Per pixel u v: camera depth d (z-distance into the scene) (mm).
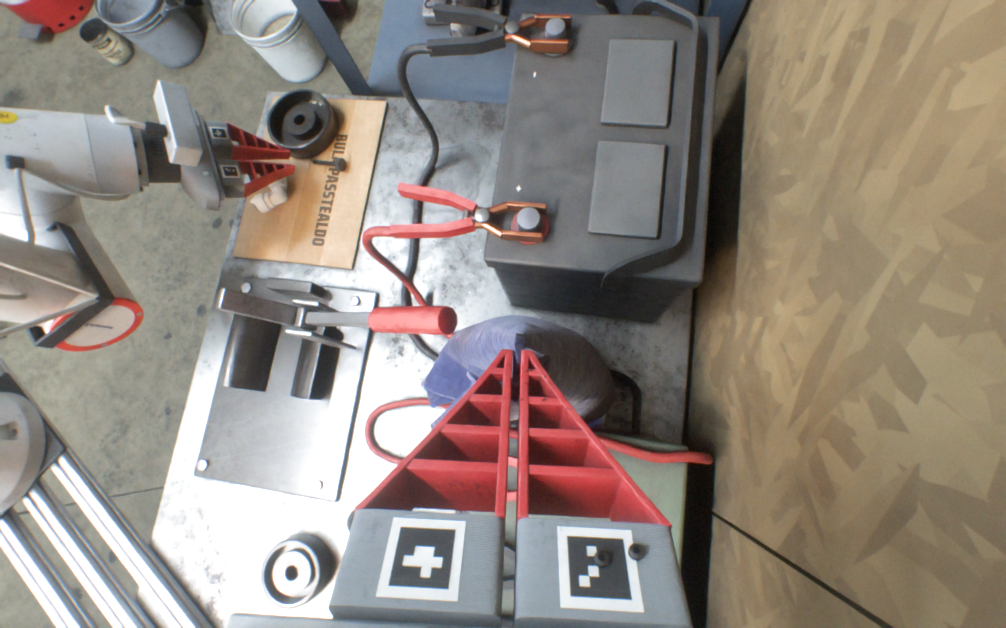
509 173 413
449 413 149
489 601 106
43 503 581
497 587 109
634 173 392
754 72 450
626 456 388
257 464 573
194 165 505
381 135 651
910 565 187
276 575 528
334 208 633
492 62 746
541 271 406
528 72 431
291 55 1597
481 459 151
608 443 384
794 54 360
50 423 619
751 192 419
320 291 600
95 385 1586
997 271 164
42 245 485
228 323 622
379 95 759
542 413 156
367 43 1730
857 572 218
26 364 1635
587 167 405
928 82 209
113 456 1527
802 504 273
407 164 637
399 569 110
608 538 116
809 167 314
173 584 555
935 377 186
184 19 1717
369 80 767
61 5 1849
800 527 272
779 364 324
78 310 463
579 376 310
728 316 442
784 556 287
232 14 1545
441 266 602
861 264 243
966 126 185
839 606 228
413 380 577
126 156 485
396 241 616
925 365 192
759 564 319
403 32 778
